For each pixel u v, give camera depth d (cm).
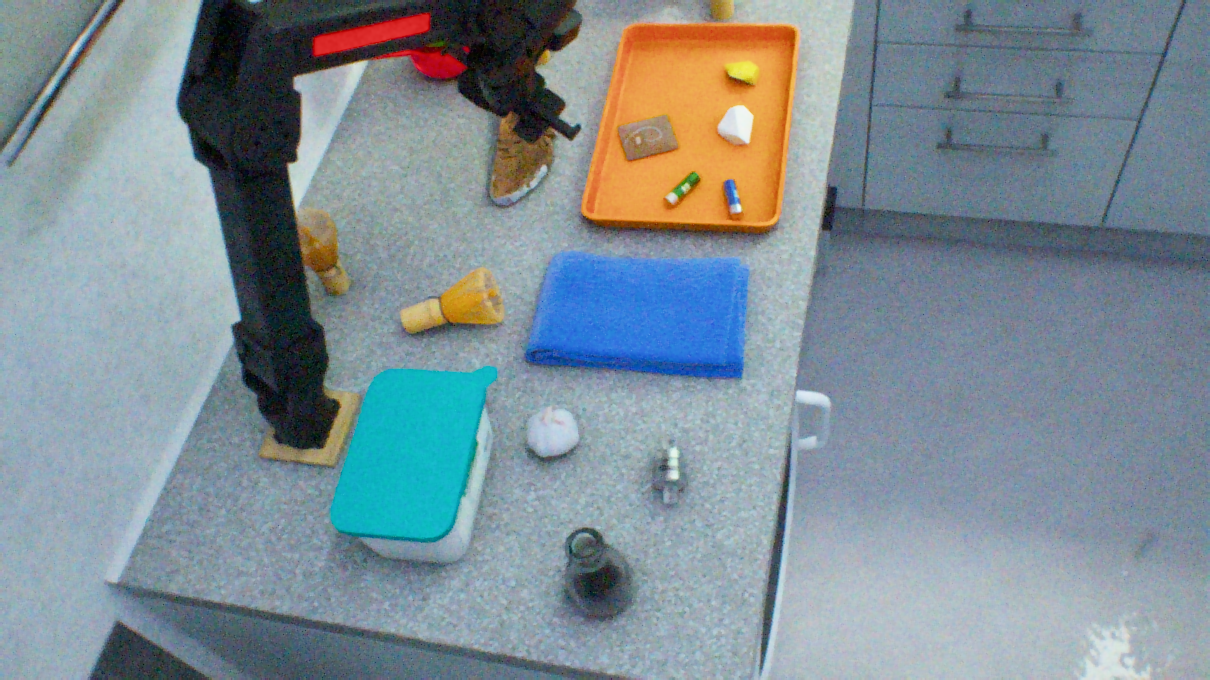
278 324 97.1
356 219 127.6
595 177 123.7
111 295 102.0
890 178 204.7
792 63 128.5
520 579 99.6
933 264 222.3
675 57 135.1
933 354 210.6
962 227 221.7
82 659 103.4
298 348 100.3
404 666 108.5
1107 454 194.2
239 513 107.6
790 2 138.2
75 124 95.2
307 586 102.1
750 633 93.9
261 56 79.9
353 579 101.9
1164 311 208.8
